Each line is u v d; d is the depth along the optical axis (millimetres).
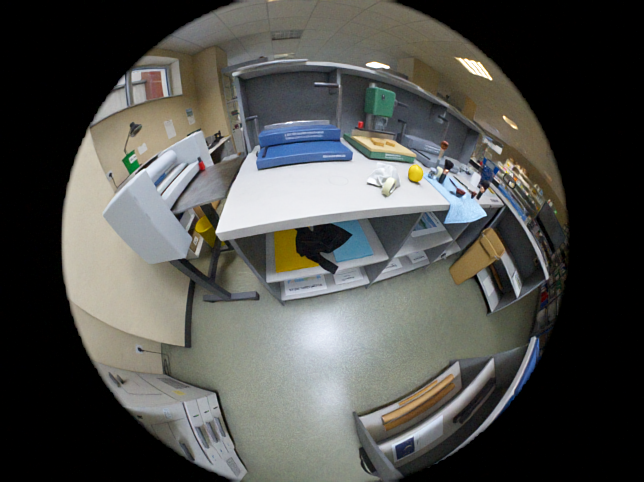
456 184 517
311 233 830
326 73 446
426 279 1136
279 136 539
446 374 490
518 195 1469
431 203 391
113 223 181
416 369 668
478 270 770
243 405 524
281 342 885
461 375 418
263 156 478
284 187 422
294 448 279
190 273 610
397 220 627
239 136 2311
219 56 707
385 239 761
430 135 776
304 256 743
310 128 553
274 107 583
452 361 585
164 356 596
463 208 413
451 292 1018
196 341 794
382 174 434
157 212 300
